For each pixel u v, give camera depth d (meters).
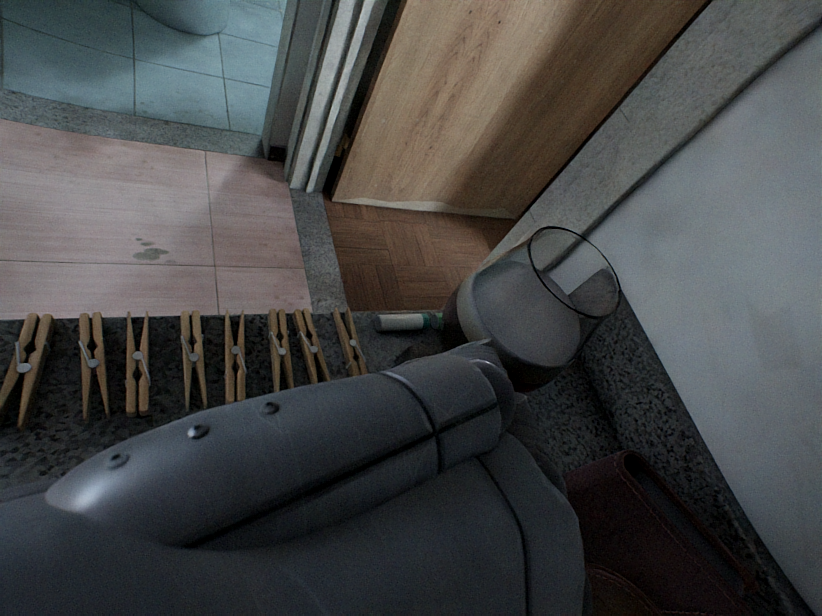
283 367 0.347
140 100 1.596
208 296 1.327
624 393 0.442
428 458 0.068
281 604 0.052
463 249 1.889
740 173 0.368
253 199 1.575
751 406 0.364
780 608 0.343
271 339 0.349
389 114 1.445
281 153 1.682
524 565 0.069
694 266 0.401
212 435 0.059
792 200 0.340
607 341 0.457
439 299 1.689
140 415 0.294
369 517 0.062
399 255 1.722
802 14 0.335
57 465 0.265
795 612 0.339
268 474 0.057
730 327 0.376
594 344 0.471
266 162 1.688
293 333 0.367
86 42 1.631
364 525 0.061
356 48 1.273
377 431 0.065
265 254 1.480
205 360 0.329
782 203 0.345
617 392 0.449
